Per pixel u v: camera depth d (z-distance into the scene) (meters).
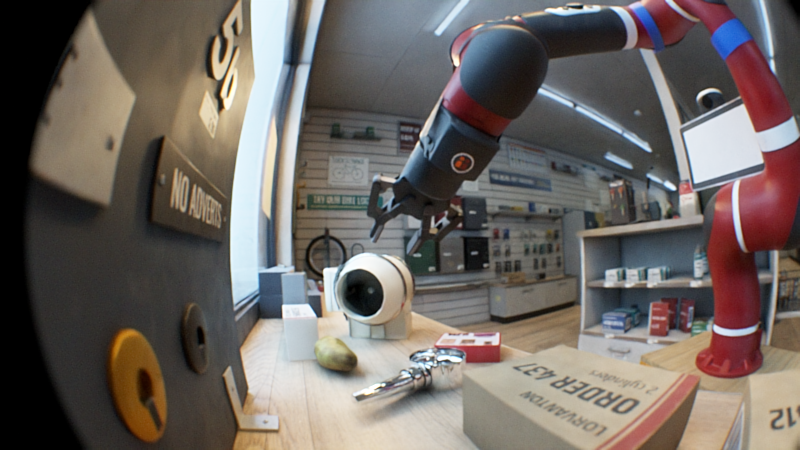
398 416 0.266
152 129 0.080
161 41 0.057
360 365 0.425
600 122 3.216
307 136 2.684
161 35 0.055
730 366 0.290
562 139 3.920
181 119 0.114
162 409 0.061
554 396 0.167
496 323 3.331
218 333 0.201
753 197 0.238
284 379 0.332
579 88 2.479
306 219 2.637
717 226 0.336
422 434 0.229
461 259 3.194
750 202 0.245
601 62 1.963
